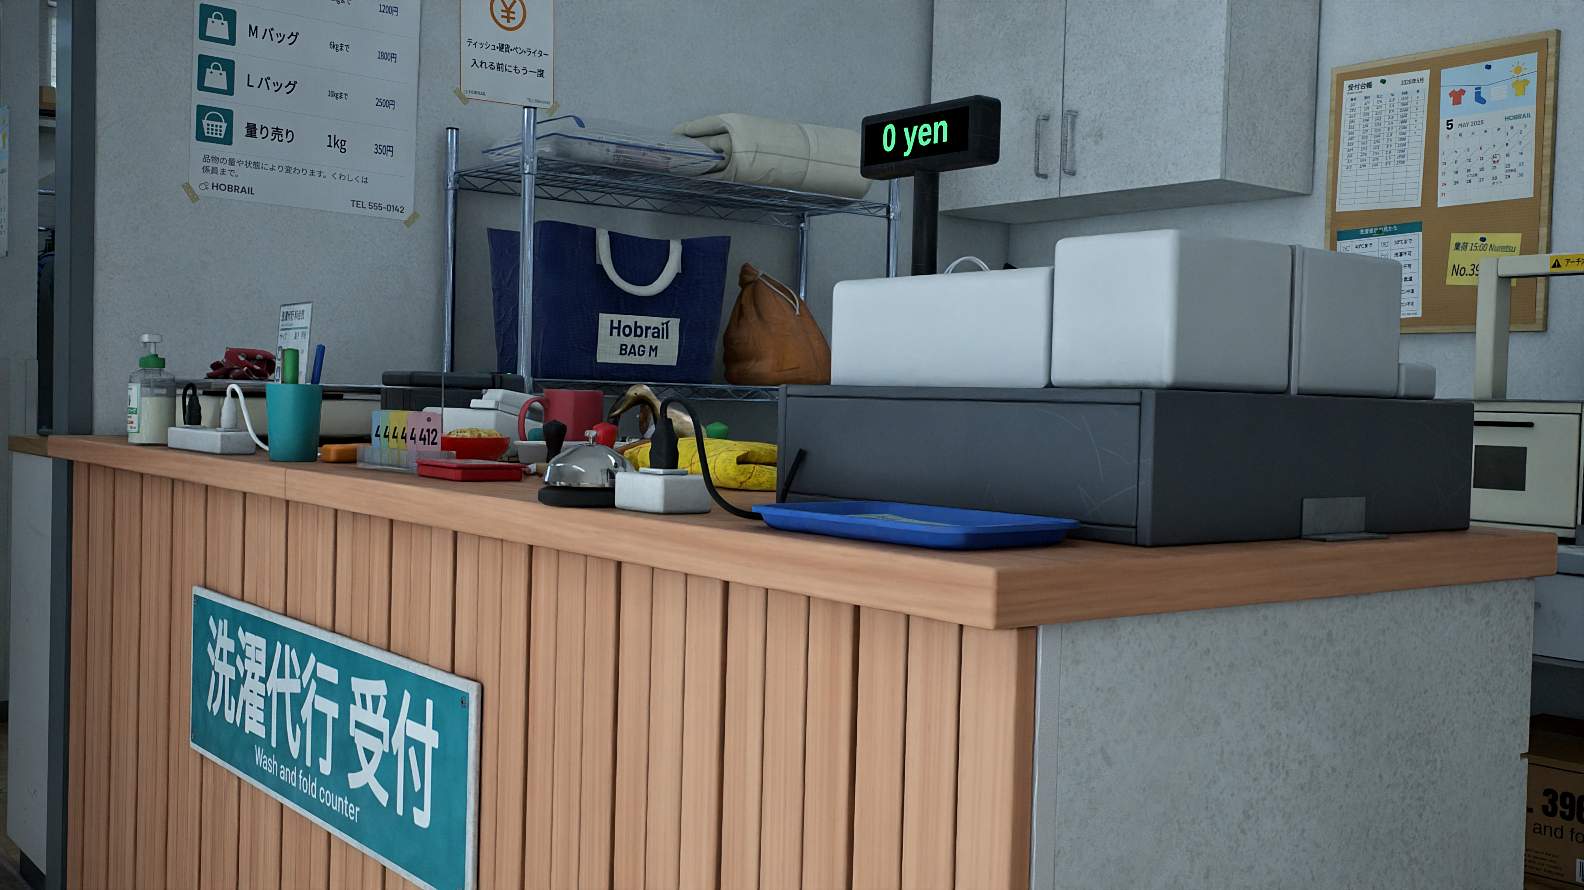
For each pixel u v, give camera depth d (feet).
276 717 6.063
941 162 4.251
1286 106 10.655
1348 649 3.691
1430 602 3.908
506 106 10.266
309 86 9.448
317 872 5.799
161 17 8.910
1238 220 11.395
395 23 9.766
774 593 3.607
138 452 7.216
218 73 9.112
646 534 3.805
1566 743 8.388
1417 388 4.133
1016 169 11.682
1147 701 3.239
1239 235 11.387
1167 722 3.283
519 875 4.574
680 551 3.688
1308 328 3.818
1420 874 3.929
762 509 3.557
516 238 9.743
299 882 5.955
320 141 9.502
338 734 5.574
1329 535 3.713
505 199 10.289
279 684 6.039
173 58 8.959
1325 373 3.870
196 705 6.836
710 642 3.801
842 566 3.216
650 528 3.791
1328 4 10.820
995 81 11.858
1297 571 3.466
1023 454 3.667
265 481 5.900
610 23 10.728
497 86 10.215
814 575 3.288
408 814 5.106
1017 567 2.918
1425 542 3.796
